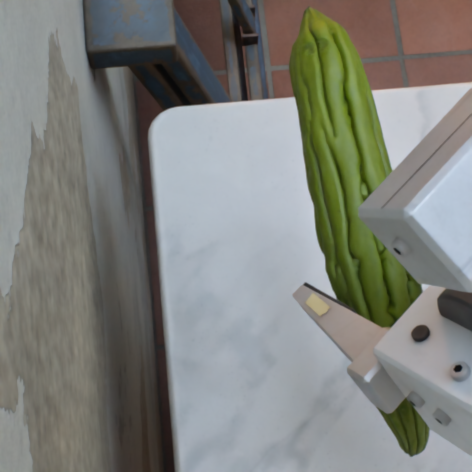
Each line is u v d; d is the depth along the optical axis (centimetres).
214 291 58.0
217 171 60.1
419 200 20.2
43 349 37.9
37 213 39.5
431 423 34.3
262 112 61.2
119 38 68.3
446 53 146.2
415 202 20.2
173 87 83.7
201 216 59.3
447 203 20.3
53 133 46.8
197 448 55.6
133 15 68.8
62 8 55.8
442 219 20.3
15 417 31.0
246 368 56.9
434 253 20.4
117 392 68.9
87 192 60.5
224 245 58.8
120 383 72.1
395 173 22.2
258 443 55.7
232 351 57.1
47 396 37.8
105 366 61.9
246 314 57.7
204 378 56.6
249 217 59.3
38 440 34.9
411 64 145.6
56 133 47.9
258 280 58.3
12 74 36.5
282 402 56.4
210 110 61.1
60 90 51.2
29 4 42.6
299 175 60.1
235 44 121.1
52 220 43.7
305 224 59.3
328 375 56.8
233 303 57.9
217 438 55.7
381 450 55.8
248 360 57.0
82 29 67.3
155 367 130.1
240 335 57.4
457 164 20.3
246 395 56.4
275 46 145.9
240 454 55.5
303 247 58.9
